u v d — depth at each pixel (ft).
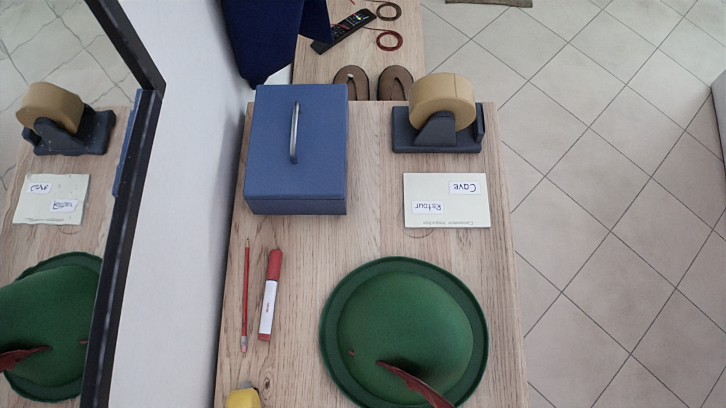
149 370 1.567
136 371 1.472
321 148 2.362
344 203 2.350
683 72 6.354
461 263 2.389
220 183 2.414
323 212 2.461
